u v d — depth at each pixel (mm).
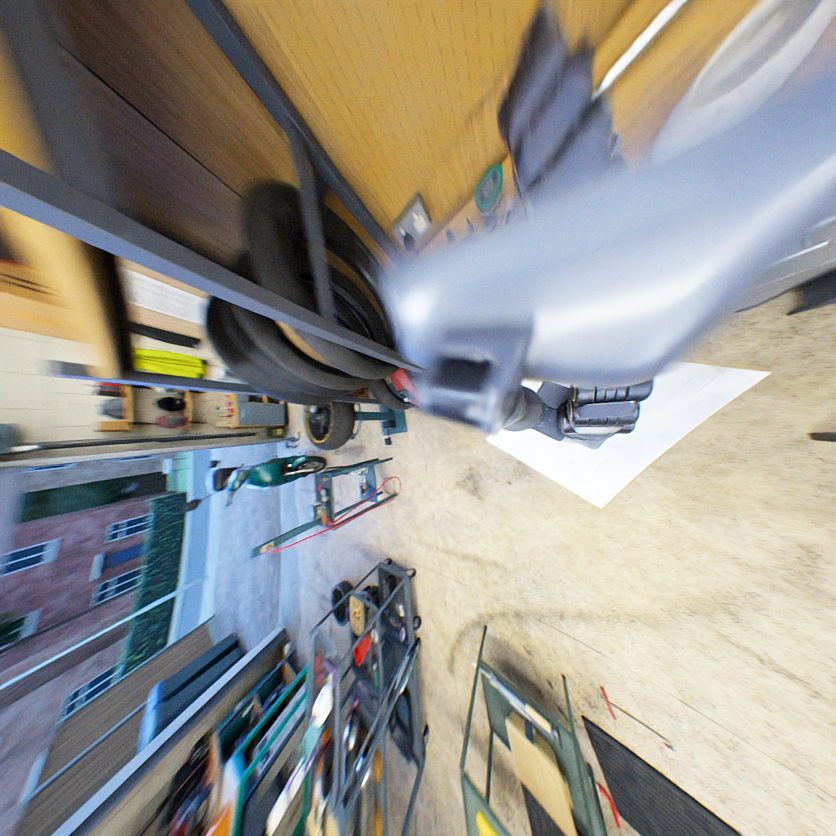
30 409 2697
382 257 915
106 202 289
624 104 537
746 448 936
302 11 477
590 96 207
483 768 1659
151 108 578
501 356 52
